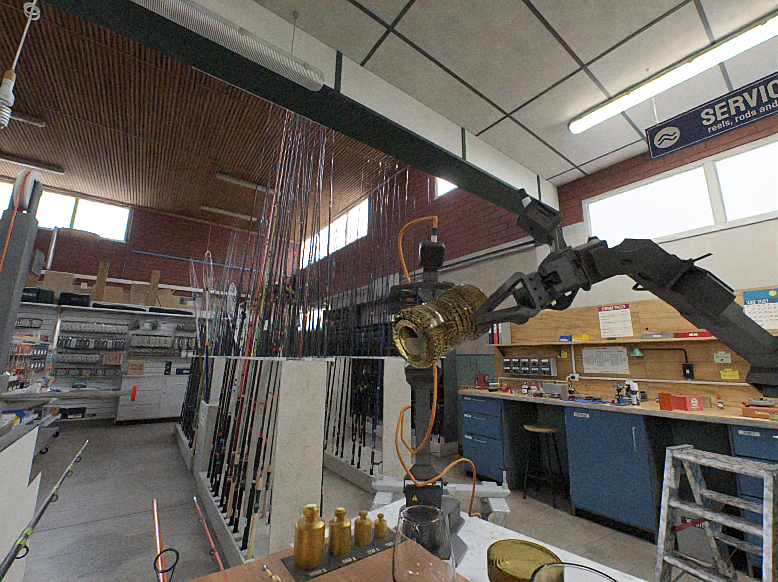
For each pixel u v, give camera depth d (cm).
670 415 220.3
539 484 332.0
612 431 249.3
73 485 304.4
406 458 334.5
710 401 239.8
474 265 466.0
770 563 128.3
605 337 319.5
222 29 158.6
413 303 63.0
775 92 170.7
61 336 552.7
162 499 281.8
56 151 591.5
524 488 299.4
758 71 221.1
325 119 231.0
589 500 255.0
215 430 302.9
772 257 237.9
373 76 231.4
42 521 236.4
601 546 219.5
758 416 194.2
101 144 572.8
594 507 251.6
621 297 314.7
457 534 88.5
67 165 635.6
